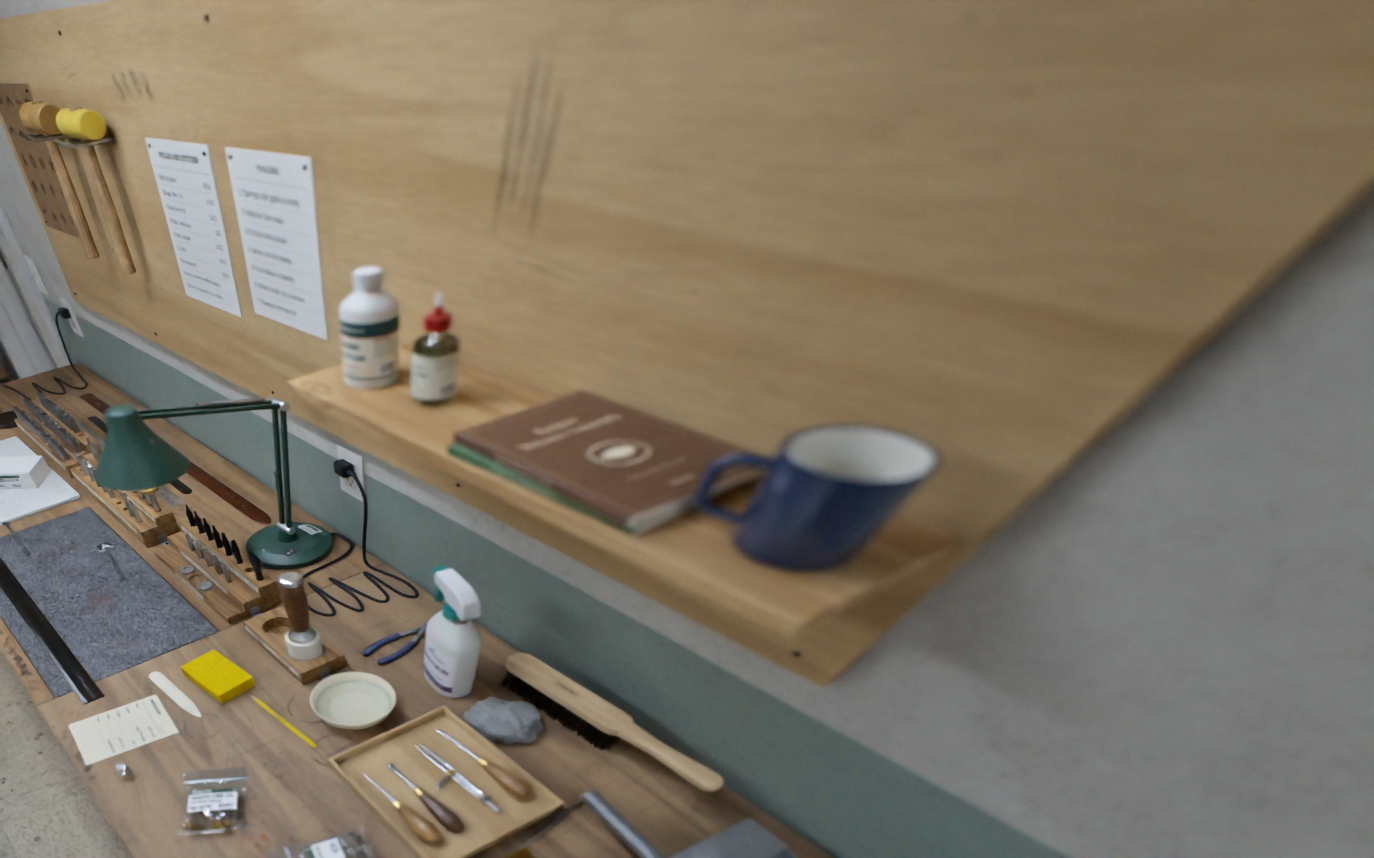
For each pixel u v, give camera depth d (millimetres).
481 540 1014
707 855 774
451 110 616
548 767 948
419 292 785
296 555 1317
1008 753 582
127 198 1222
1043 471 438
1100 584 464
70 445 1660
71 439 1620
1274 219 318
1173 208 338
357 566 1310
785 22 409
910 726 640
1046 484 446
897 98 391
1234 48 300
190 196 1048
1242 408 370
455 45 578
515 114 572
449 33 576
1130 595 455
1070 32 331
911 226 418
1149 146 333
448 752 978
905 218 418
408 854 879
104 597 1328
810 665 666
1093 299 377
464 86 593
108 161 1196
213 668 1119
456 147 635
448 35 577
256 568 1177
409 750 988
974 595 530
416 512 1113
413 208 718
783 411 544
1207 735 467
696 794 894
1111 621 472
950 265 415
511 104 570
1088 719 519
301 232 887
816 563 478
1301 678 414
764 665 734
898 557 491
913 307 441
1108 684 495
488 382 757
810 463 486
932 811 676
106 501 1491
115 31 950
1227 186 322
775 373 531
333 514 1371
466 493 944
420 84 626
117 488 1004
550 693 956
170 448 1015
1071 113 346
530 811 898
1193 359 374
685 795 895
